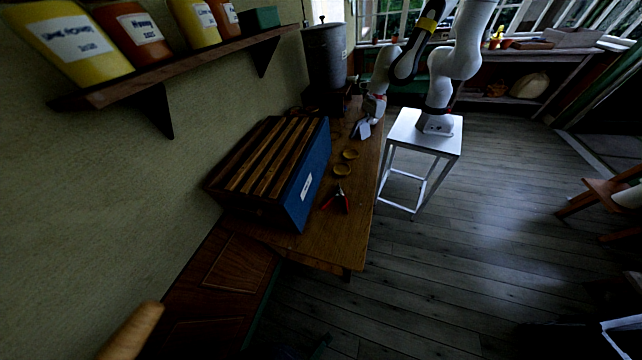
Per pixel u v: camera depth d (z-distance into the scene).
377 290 1.042
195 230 0.535
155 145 0.393
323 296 1.064
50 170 0.251
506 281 0.953
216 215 0.610
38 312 0.255
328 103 0.976
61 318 0.281
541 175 1.406
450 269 1.051
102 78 0.211
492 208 1.278
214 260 0.627
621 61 1.250
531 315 0.832
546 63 1.805
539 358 0.719
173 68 0.258
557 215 1.143
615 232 0.927
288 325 0.981
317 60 0.826
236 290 0.775
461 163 1.640
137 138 0.357
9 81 0.205
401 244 1.212
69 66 0.190
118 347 0.128
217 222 0.618
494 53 1.604
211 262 0.615
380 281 1.074
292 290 1.111
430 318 0.904
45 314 0.263
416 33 0.475
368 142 0.818
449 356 0.789
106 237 0.330
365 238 0.507
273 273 1.112
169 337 0.488
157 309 0.154
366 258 1.185
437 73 0.697
